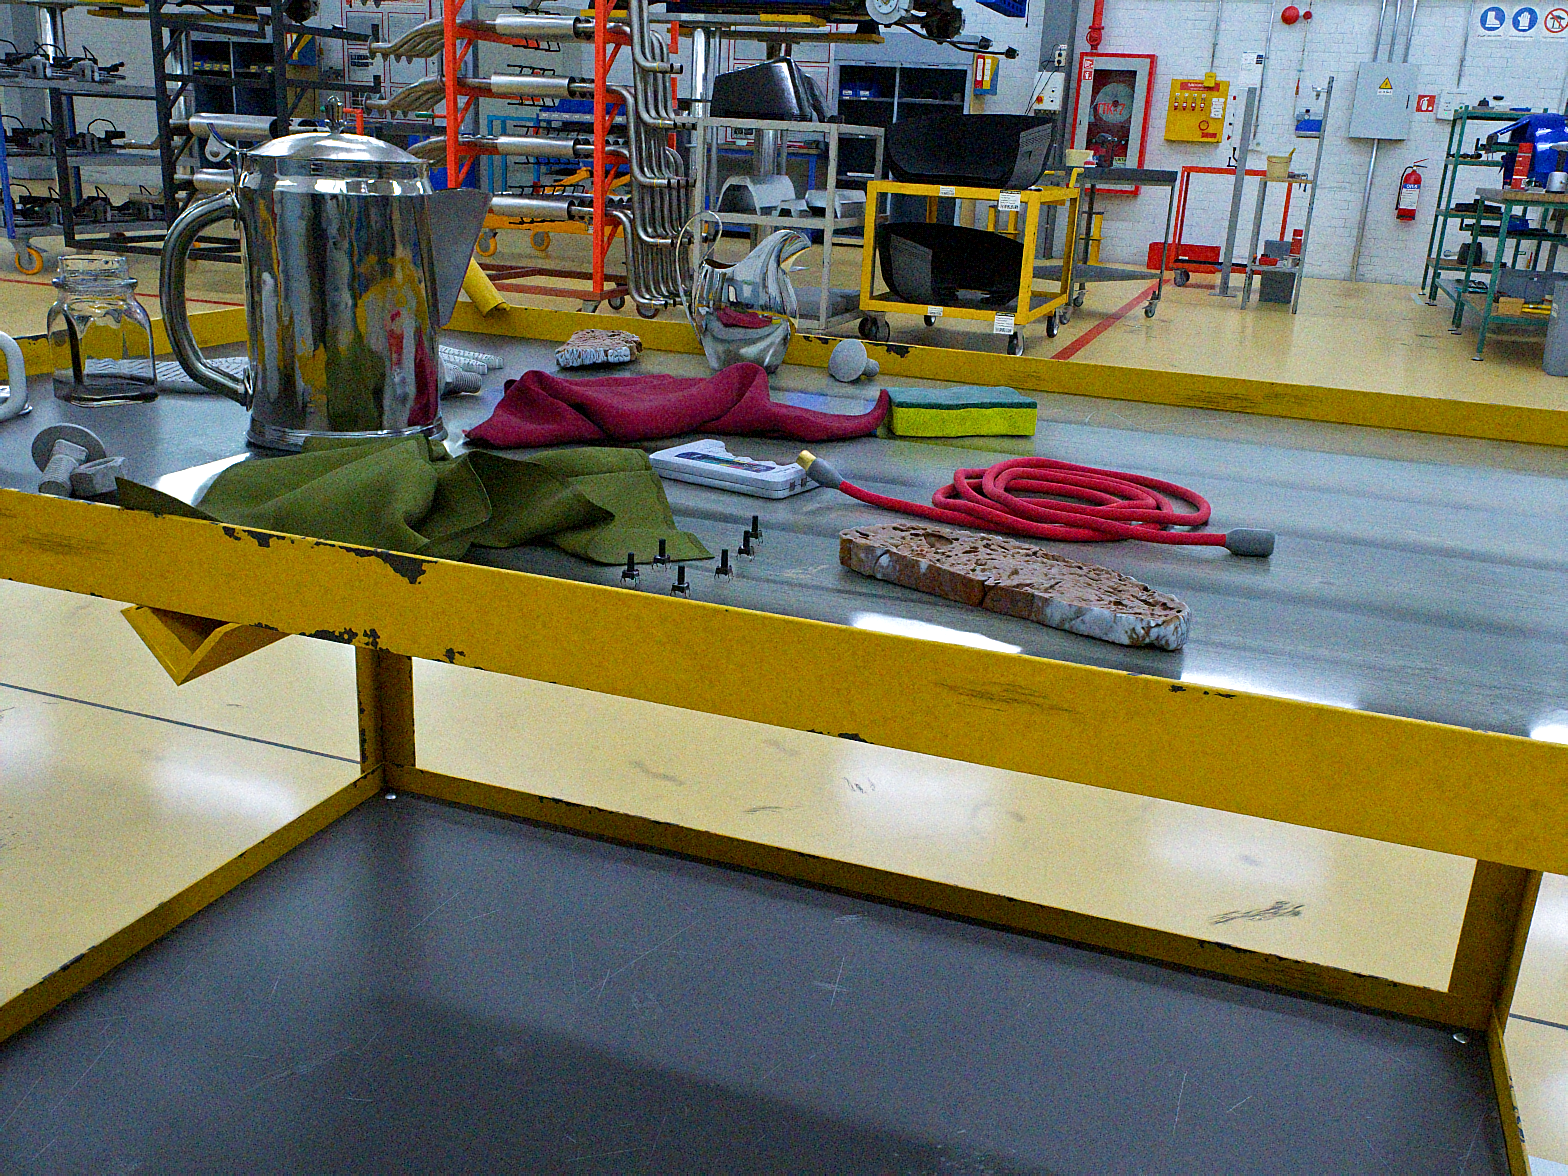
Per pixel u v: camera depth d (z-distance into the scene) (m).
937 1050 1.234
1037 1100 1.176
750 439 1.000
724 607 0.559
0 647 2.582
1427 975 1.780
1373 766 0.490
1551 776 0.471
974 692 0.532
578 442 0.961
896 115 12.866
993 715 0.532
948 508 0.810
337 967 1.306
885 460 0.957
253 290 0.878
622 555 0.709
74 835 1.939
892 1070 1.204
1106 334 7.918
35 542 0.672
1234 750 0.505
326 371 0.877
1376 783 0.491
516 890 1.453
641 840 1.565
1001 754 0.535
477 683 2.537
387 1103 1.130
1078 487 0.879
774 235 1.234
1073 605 0.629
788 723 0.562
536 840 1.556
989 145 7.037
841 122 6.550
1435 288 10.618
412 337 0.900
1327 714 0.490
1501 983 1.288
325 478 0.707
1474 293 9.407
